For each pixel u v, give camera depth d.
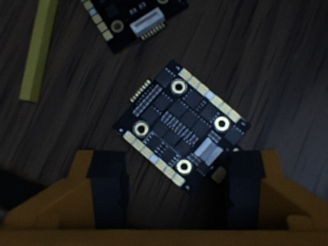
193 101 0.185
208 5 0.197
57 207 0.132
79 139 0.193
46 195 0.134
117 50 0.194
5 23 0.205
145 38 0.194
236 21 0.194
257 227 0.147
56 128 0.195
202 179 0.183
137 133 0.185
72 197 0.136
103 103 0.194
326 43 0.189
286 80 0.188
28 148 0.194
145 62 0.195
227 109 0.185
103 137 0.192
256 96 0.188
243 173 0.141
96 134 0.192
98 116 0.194
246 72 0.190
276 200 0.134
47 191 0.135
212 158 0.182
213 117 0.184
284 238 0.105
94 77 0.197
